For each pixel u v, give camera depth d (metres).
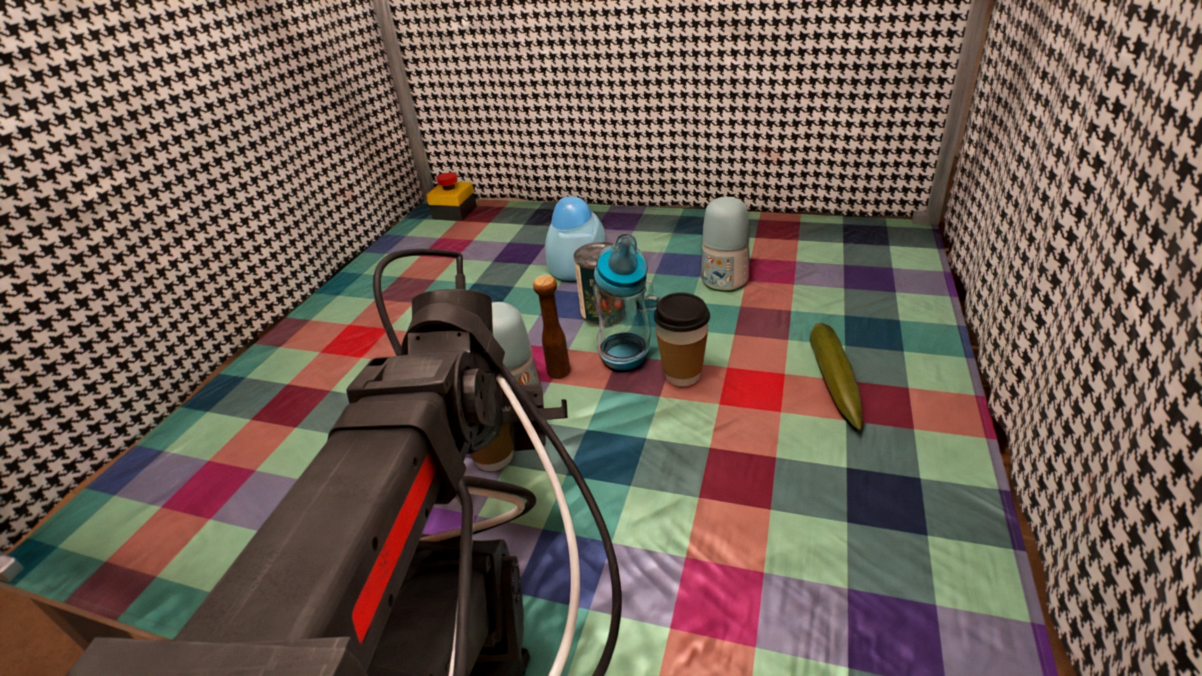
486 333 0.476
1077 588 0.477
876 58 0.977
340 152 1.095
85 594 0.610
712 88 1.073
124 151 0.748
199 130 0.840
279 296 0.998
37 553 0.656
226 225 0.897
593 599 0.565
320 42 1.022
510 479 0.689
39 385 0.683
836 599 0.545
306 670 0.183
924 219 1.073
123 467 0.753
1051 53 0.640
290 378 0.872
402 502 0.292
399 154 1.252
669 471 0.680
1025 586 0.539
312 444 0.760
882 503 0.623
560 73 1.137
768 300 0.931
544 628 0.546
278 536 0.252
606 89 1.124
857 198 1.111
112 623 0.593
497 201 1.312
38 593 0.614
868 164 1.073
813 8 0.965
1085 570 0.468
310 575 0.229
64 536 0.672
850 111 1.031
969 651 0.499
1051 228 0.588
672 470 0.681
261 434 0.782
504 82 1.173
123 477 0.739
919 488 0.633
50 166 0.665
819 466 0.668
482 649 0.465
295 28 0.975
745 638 0.524
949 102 0.988
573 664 0.519
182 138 0.820
